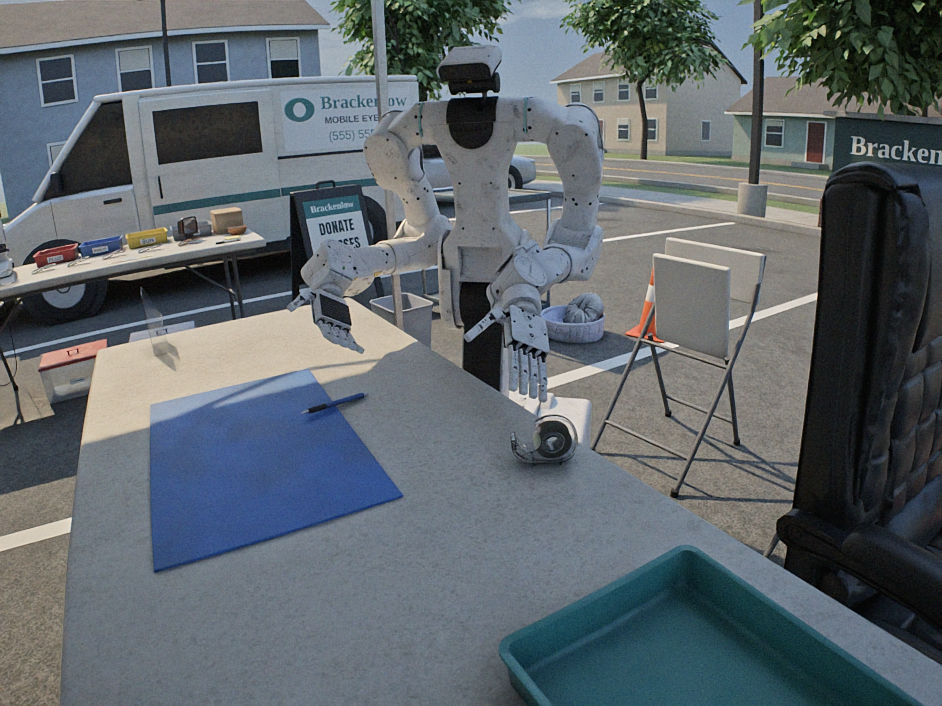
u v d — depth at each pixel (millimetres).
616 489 763
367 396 1069
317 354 1286
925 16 5565
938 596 518
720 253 1986
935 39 5092
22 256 3947
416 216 1435
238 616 559
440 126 1219
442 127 1219
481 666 502
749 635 504
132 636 520
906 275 609
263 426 958
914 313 620
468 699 468
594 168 1190
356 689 478
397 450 882
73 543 656
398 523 712
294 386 1113
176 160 4371
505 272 1054
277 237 5052
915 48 5435
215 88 4405
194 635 530
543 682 479
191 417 995
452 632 543
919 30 5139
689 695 450
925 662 437
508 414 983
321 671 496
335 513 727
